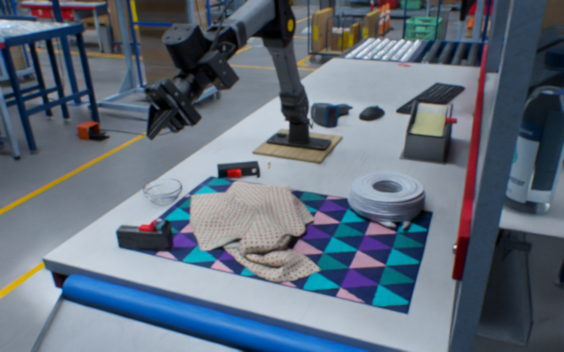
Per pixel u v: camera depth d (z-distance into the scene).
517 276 0.842
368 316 0.777
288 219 1.020
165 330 0.812
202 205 1.112
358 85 2.078
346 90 2.007
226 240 0.950
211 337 0.777
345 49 6.681
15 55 5.807
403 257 0.921
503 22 1.338
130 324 0.831
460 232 0.616
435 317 0.773
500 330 0.724
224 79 0.881
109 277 0.887
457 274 0.636
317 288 0.840
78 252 0.951
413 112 1.395
